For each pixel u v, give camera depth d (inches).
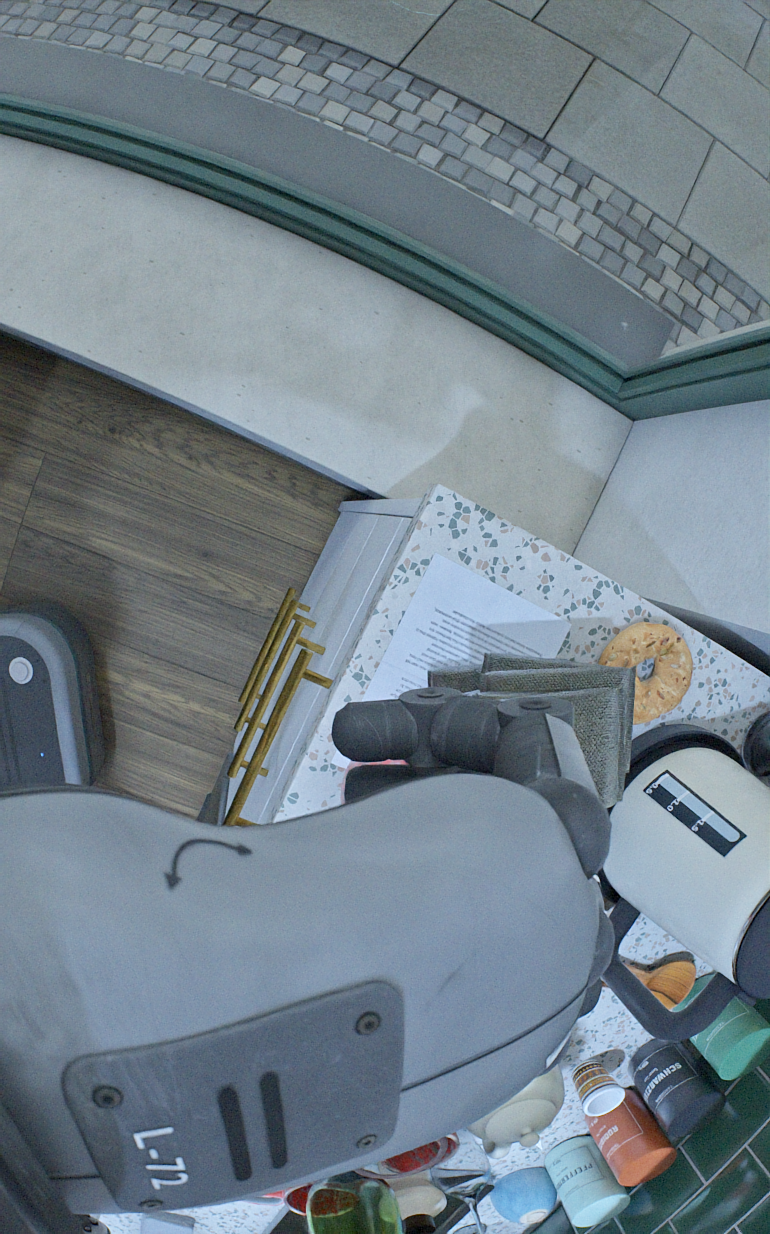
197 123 30.53
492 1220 27.93
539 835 3.50
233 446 52.03
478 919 3.10
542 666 19.67
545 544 20.67
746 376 25.88
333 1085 2.64
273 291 33.44
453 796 3.47
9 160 27.89
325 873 2.89
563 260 36.48
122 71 28.26
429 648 20.56
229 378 34.00
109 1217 23.20
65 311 31.17
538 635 21.18
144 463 50.79
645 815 20.10
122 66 28.13
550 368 37.34
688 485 30.80
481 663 20.98
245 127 31.16
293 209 31.07
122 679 53.73
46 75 27.12
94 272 31.04
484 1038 3.22
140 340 32.52
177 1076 2.18
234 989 2.42
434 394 36.36
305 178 32.82
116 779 55.17
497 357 36.61
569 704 5.76
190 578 53.38
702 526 28.46
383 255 32.58
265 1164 2.52
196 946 2.38
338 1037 2.63
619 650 20.88
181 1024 2.25
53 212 29.55
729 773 19.85
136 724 54.67
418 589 20.14
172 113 30.00
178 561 52.91
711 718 23.22
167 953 2.30
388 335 35.20
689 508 29.99
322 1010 2.59
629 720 18.32
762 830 16.77
